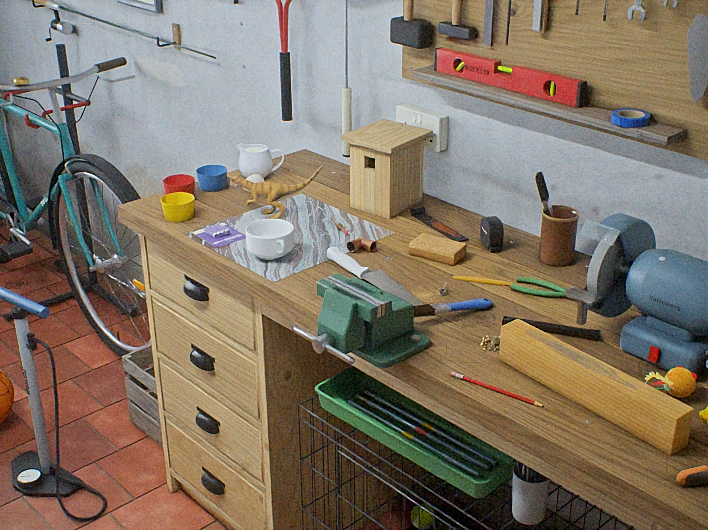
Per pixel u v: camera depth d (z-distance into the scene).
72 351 3.474
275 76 2.780
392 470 2.651
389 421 2.060
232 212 2.350
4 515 2.696
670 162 1.926
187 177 2.454
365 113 2.550
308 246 2.172
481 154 2.294
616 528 2.339
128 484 2.811
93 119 3.706
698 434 1.539
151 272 2.443
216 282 2.218
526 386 1.665
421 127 2.359
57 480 2.664
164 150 3.379
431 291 1.978
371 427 2.010
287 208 2.367
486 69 2.124
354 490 2.393
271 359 2.184
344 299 1.687
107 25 3.400
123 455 2.933
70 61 3.701
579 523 2.427
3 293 2.610
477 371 1.709
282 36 2.637
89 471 2.866
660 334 1.710
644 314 1.776
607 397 1.558
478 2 2.132
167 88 3.243
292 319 1.968
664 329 1.711
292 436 2.320
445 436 2.015
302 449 2.361
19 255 3.459
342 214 2.331
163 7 3.103
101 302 3.801
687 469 1.425
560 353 1.627
